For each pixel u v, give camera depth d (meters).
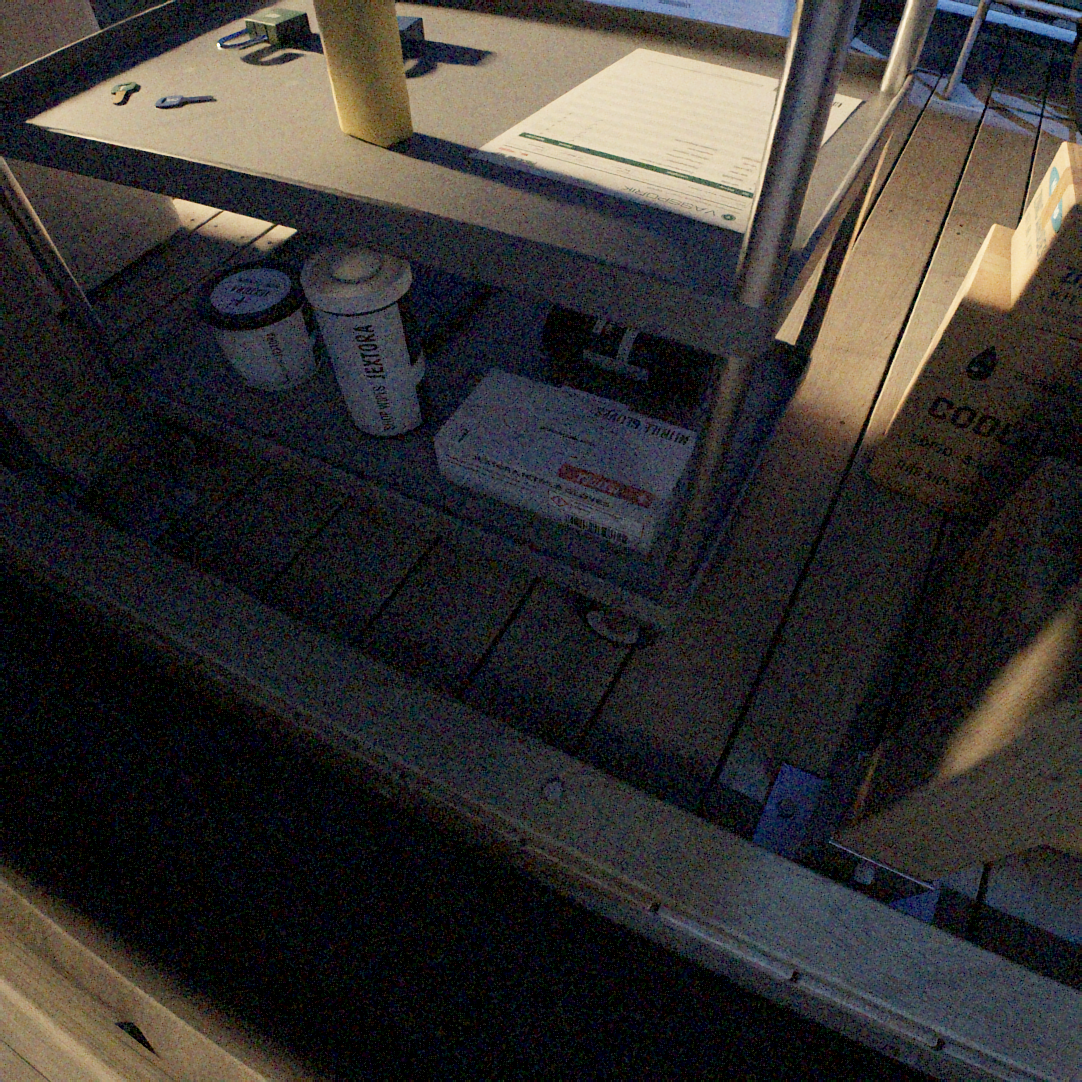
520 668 0.825
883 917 0.601
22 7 0.876
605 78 0.601
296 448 0.817
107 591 0.794
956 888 0.683
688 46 0.651
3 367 0.693
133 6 2.259
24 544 0.832
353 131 0.529
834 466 0.998
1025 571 0.614
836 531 0.934
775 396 0.863
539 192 0.485
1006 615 0.616
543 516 0.756
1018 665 0.400
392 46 0.471
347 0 0.438
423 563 0.908
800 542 0.924
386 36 0.462
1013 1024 0.549
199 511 0.957
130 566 0.813
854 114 0.567
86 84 0.629
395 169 0.507
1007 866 0.694
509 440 0.727
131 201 1.196
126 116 0.579
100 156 0.522
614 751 0.769
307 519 0.948
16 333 0.690
